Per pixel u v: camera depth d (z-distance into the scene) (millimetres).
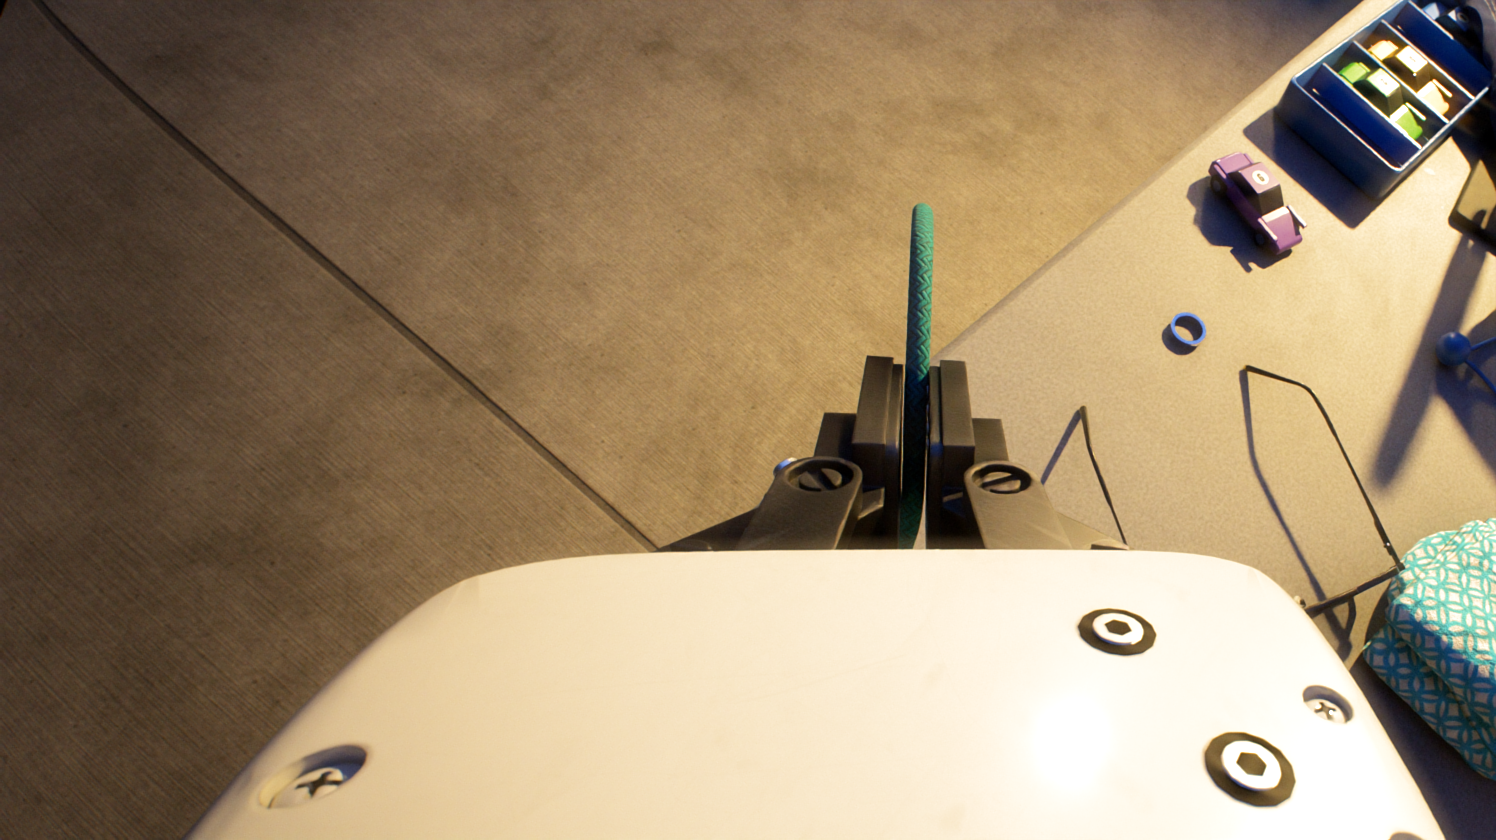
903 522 168
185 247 999
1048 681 75
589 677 68
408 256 1069
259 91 1099
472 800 56
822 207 1282
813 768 62
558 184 1169
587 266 1134
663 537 1024
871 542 125
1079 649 81
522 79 1218
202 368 954
